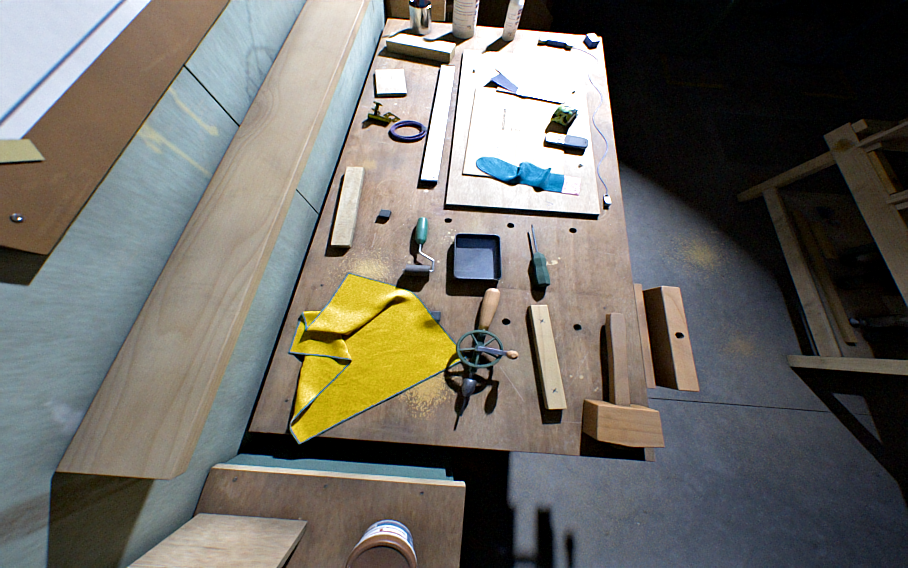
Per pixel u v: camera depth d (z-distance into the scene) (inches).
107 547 13.11
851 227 59.22
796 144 77.10
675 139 76.13
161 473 10.77
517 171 30.39
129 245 12.26
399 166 30.96
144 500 14.62
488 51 38.75
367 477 19.11
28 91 8.43
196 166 14.90
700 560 43.64
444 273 26.55
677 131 77.26
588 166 31.35
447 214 28.94
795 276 55.99
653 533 44.65
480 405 22.53
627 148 74.31
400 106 34.31
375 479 18.93
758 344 56.39
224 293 13.41
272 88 18.51
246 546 15.49
